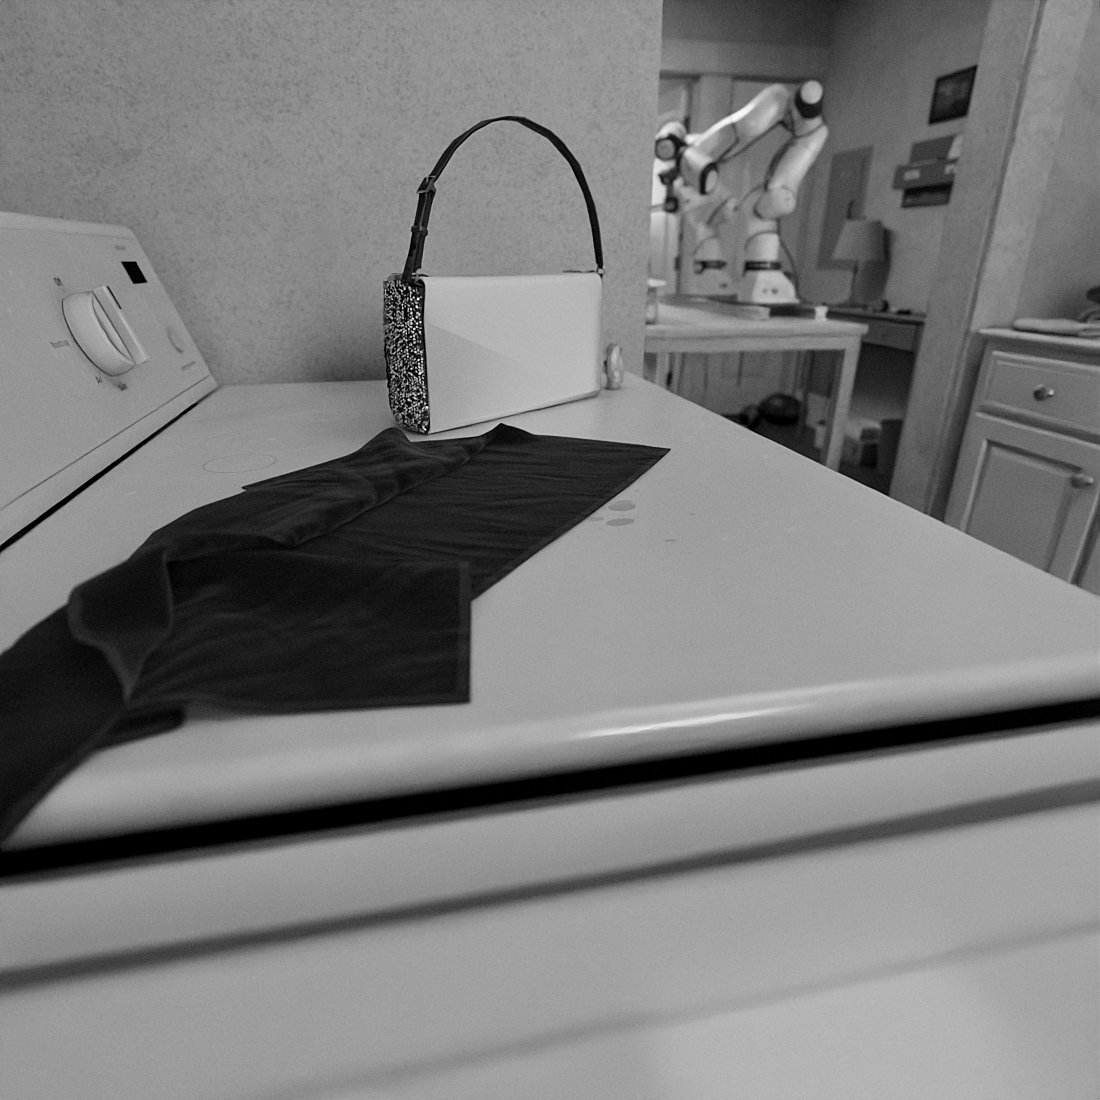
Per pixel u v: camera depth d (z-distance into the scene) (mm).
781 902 150
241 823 217
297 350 881
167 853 216
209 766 210
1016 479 1563
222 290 838
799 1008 128
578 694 242
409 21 772
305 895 166
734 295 2984
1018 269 1637
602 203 885
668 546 367
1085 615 295
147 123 761
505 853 178
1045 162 1549
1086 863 160
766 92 2384
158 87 751
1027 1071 118
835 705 245
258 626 281
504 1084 116
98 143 760
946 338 1743
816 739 252
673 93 4400
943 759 211
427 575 308
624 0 804
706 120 4202
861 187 4005
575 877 171
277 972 136
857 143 4013
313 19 755
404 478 438
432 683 247
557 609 301
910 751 262
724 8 4011
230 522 370
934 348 1784
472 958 138
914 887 154
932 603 306
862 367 4128
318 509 378
